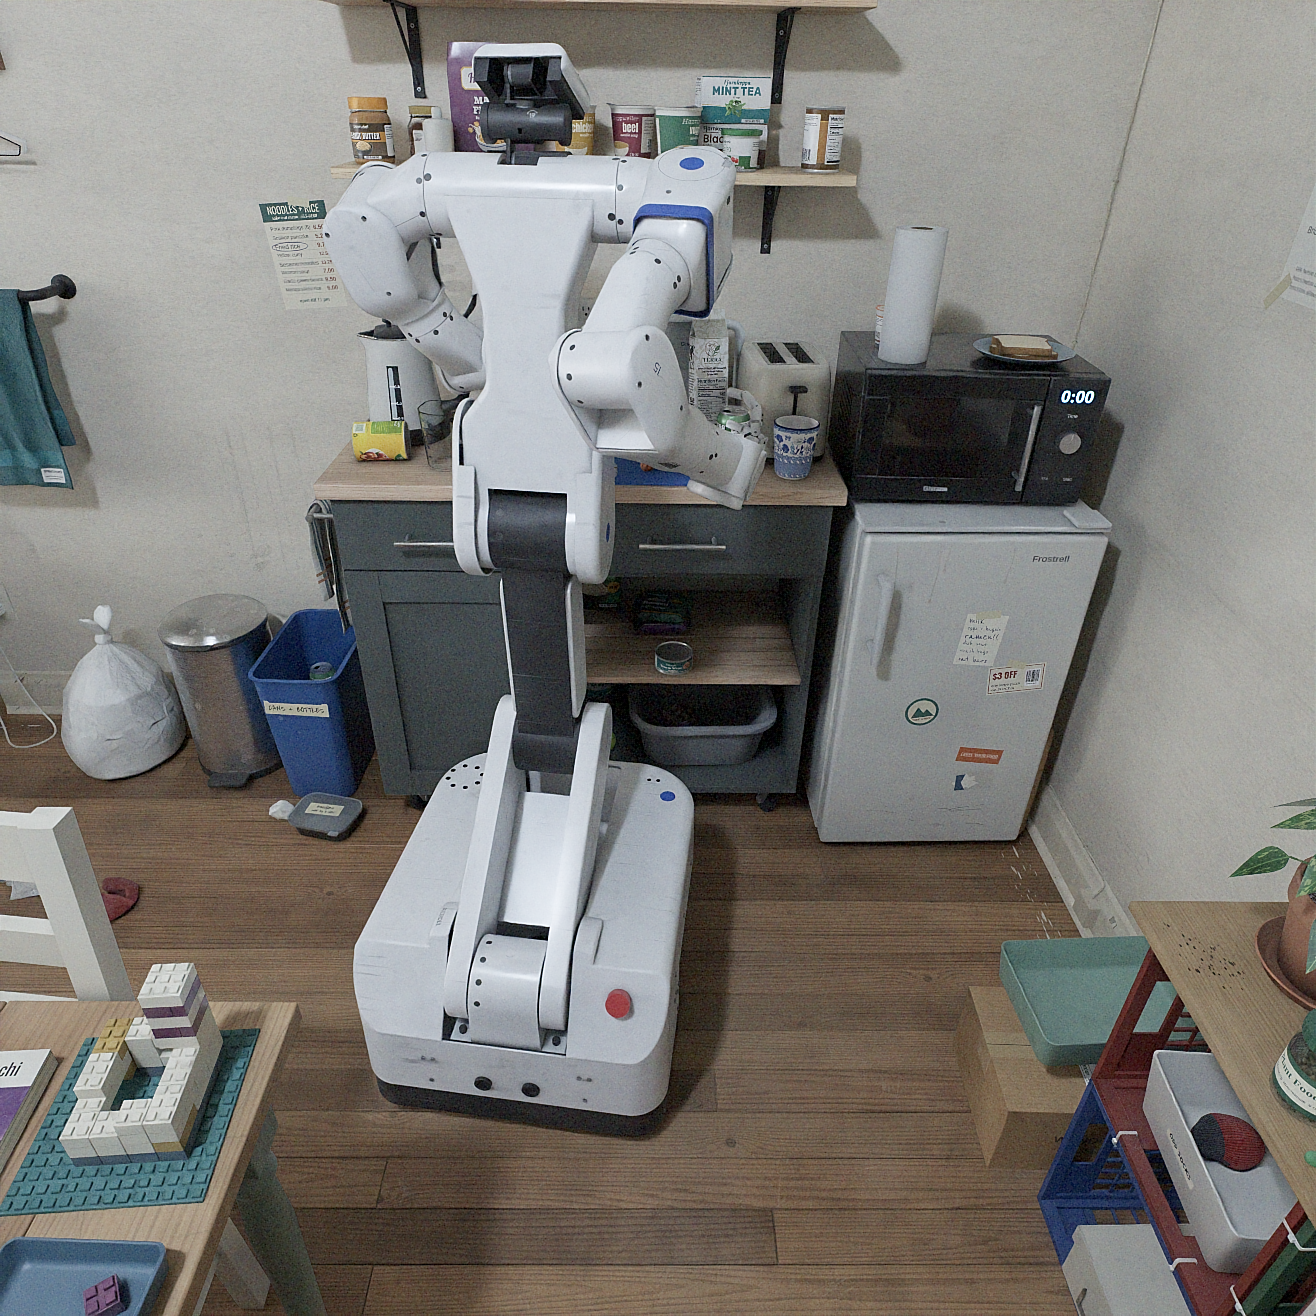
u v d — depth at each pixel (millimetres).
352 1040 1736
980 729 1984
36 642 2517
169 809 2274
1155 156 1783
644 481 1751
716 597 2334
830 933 1973
